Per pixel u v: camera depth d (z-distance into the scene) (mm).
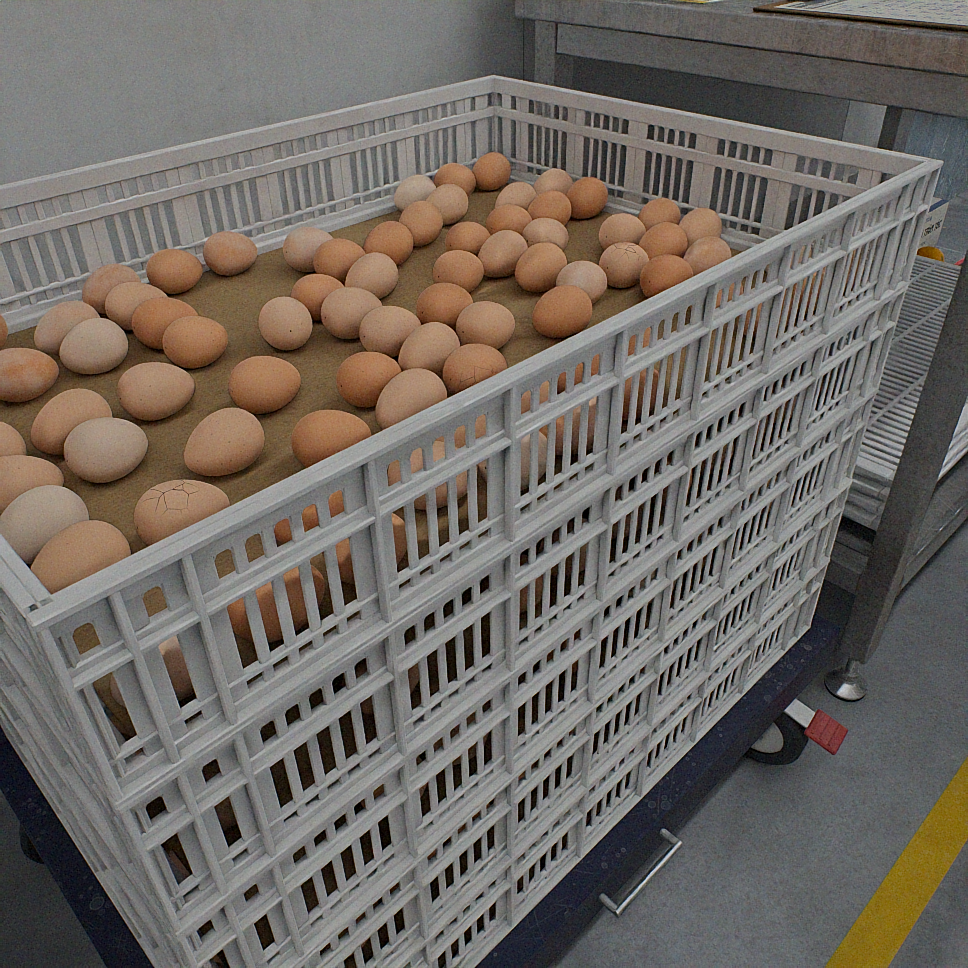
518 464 508
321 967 588
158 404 639
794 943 1000
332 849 535
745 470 742
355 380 643
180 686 421
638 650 754
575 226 987
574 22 1104
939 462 1042
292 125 914
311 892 598
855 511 1221
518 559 552
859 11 913
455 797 626
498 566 536
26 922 1036
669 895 1049
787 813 1135
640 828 882
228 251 860
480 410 459
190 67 971
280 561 402
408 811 575
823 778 1176
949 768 1185
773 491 823
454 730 658
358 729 505
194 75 978
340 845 537
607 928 1018
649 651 761
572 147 1040
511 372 466
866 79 901
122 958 786
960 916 1021
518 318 795
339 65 1100
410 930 664
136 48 924
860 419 919
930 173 768
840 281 712
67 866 859
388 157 1020
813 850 1092
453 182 1033
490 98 1298
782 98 1876
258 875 483
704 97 1675
